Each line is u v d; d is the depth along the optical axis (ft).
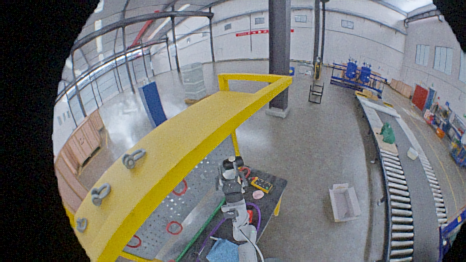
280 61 8.539
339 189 4.896
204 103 1.746
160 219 1.371
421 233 1.551
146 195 0.335
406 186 3.755
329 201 4.845
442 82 8.213
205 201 4.907
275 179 3.223
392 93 23.678
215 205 2.606
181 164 0.500
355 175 5.775
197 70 12.069
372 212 3.984
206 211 2.460
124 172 0.693
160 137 1.112
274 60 8.672
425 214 2.078
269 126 9.472
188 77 12.173
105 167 5.185
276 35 7.437
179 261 1.397
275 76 1.688
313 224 4.123
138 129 9.841
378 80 17.240
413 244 1.455
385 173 4.619
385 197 3.876
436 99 11.825
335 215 3.909
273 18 6.678
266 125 9.580
